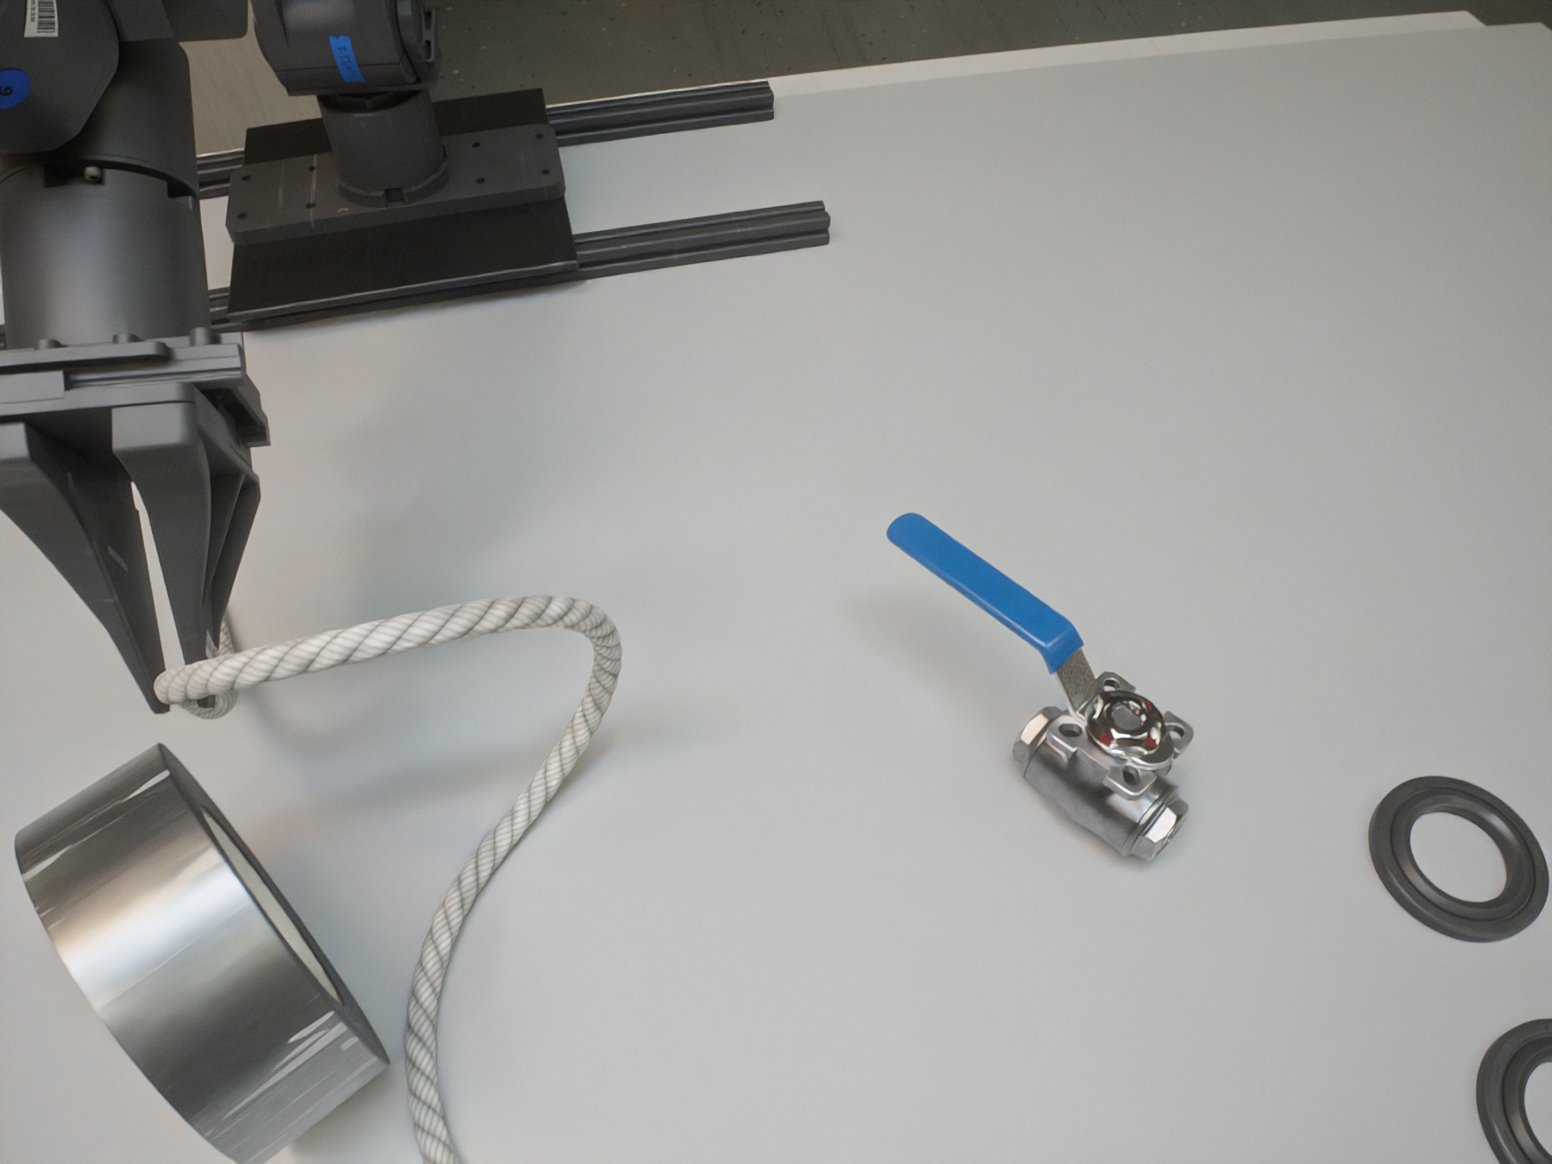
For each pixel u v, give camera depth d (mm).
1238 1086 401
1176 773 477
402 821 464
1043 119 781
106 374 294
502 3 2402
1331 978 424
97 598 334
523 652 514
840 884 448
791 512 564
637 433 597
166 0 335
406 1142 390
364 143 628
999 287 670
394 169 644
